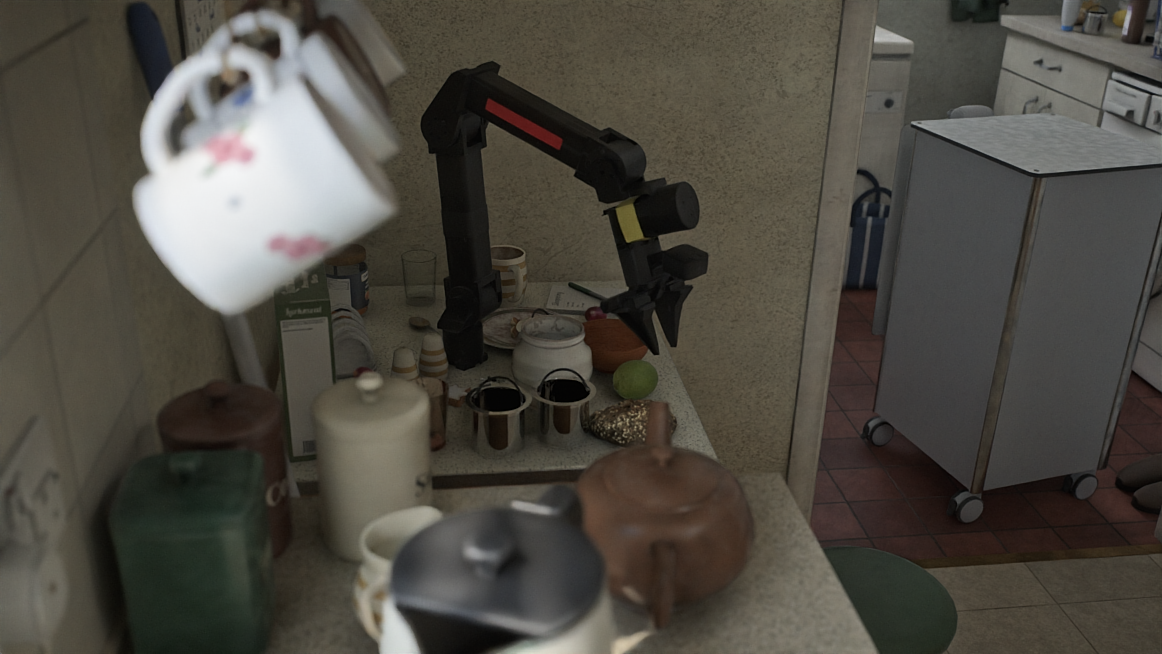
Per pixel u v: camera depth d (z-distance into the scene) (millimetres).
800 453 2244
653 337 1459
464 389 1572
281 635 866
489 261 1610
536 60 1857
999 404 2514
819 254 2064
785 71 1926
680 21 1864
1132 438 3058
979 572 2476
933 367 2698
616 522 852
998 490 2791
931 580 1677
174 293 1123
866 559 1718
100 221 856
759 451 2247
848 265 3951
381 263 1966
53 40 762
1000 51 4532
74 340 786
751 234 2045
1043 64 3878
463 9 1806
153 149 511
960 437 2630
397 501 937
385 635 594
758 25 1886
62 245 767
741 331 2126
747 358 2153
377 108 671
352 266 1836
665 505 855
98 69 890
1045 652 2238
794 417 2216
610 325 1708
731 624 895
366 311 1836
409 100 1854
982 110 2735
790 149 1987
